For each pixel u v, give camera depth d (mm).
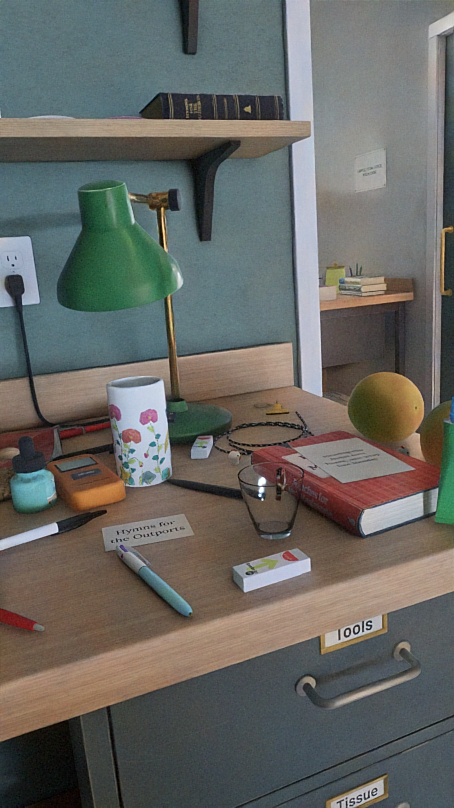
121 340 1114
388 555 546
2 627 479
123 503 704
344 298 3035
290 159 1160
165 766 524
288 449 752
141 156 1022
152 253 650
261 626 483
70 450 915
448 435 566
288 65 1114
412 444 833
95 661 435
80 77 999
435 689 634
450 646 629
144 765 516
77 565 568
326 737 589
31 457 695
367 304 3023
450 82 2738
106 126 834
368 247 3446
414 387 820
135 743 508
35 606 505
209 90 1082
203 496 707
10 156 934
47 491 699
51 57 977
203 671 471
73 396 1069
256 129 914
